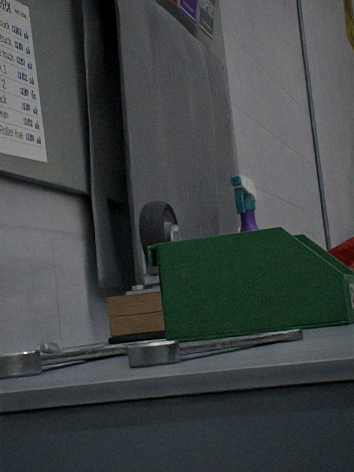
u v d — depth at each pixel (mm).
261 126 3029
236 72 2777
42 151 1365
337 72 5285
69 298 1429
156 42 1768
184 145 1821
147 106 1628
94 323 1509
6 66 1292
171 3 2135
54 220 1415
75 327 1436
